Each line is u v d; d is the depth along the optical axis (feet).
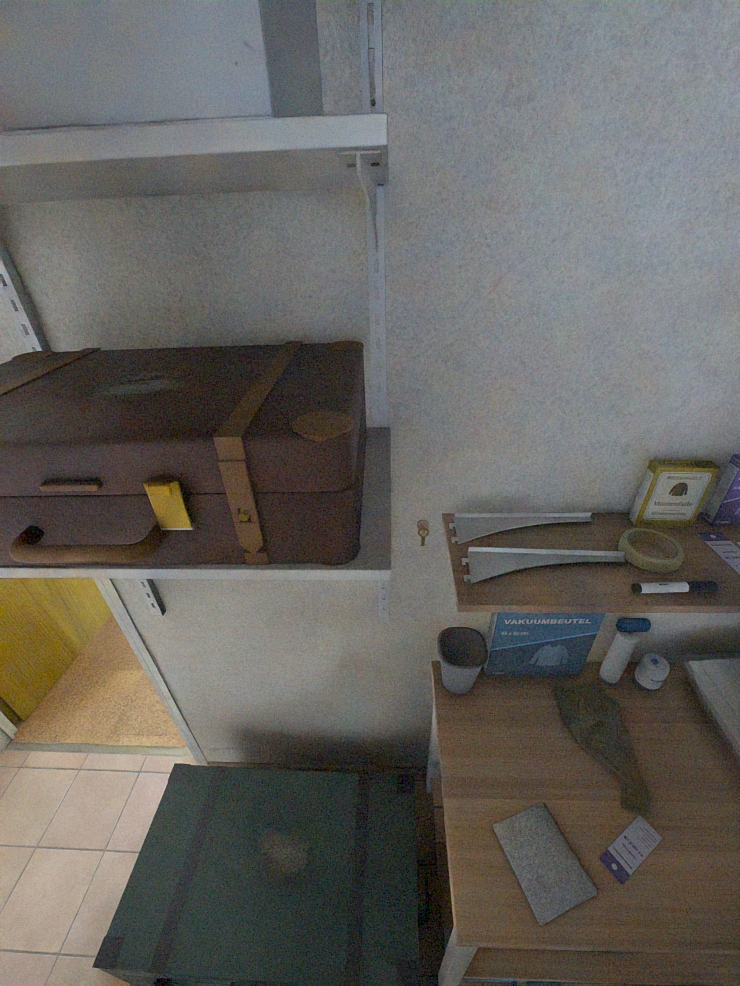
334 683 4.190
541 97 1.752
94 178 1.181
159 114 0.888
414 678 4.093
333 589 3.443
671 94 1.729
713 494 2.711
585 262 2.084
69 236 2.100
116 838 4.763
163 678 4.257
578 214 1.975
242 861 3.542
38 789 5.205
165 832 3.728
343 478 1.339
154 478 1.332
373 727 4.636
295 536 1.466
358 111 1.799
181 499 1.341
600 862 2.612
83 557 1.343
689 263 2.068
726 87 1.709
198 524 1.445
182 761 5.446
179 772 4.138
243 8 0.799
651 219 1.974
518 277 2.133
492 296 2.187
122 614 3.691
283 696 4.356
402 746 4.850
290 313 2.270
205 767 4.175
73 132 0.855
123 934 3.181
